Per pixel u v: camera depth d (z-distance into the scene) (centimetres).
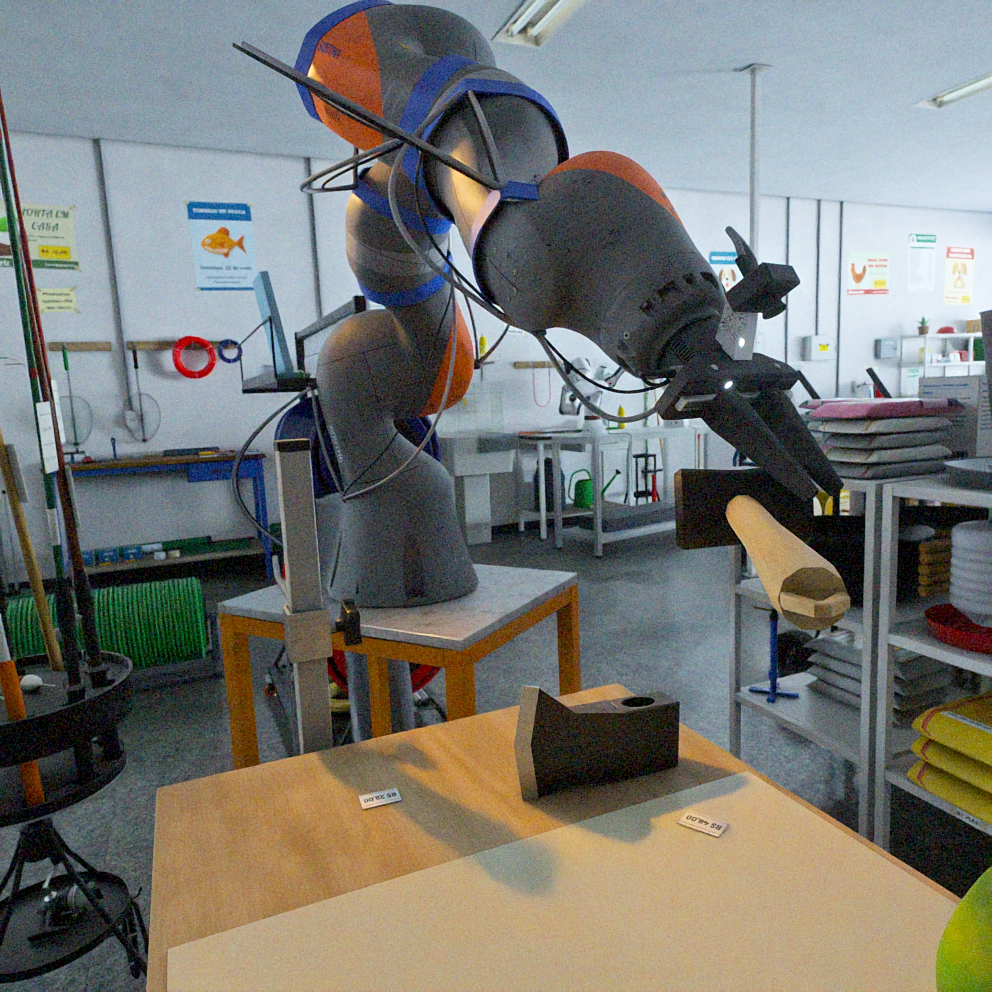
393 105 72.8
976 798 159.5
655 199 57.9
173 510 532.6
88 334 499.7
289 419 257.8
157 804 65.8
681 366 52.8
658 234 55.7
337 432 111.4
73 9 331.7
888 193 727.1
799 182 670.5
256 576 518.0
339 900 51.9
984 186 718.8
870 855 54.4
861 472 180.4
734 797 62.5
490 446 567.6
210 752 258.9
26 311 114.5
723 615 386.0
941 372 834.6
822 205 739.8
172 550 499.6
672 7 350.8
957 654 159.5
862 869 52.9
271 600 117.0
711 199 686.6
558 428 649.5
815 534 228.7
